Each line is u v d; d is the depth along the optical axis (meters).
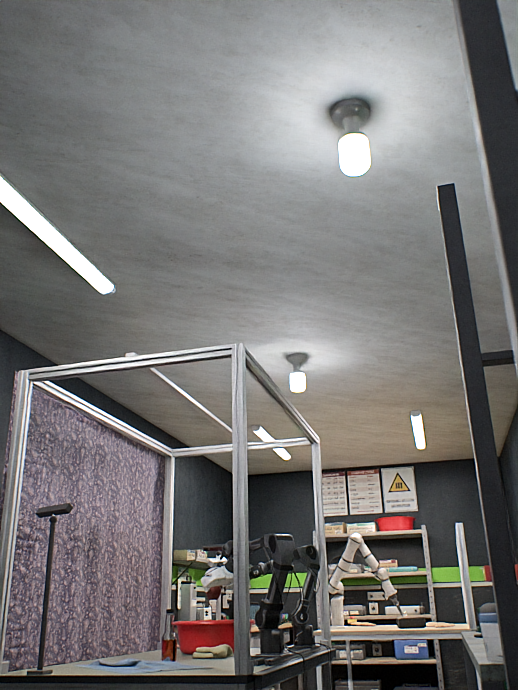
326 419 5.395
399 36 1.798
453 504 6.833
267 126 2.119
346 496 7.139
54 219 2.587
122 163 2.276
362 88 1.974
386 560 6.643
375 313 3.481
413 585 6.660
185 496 5.923
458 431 5.866
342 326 3.631
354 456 6.726
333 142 2.199
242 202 2.509
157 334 3.674
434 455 6.771
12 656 2.360
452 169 2.350
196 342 3.796
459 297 1.398
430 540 6.768
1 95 1.967
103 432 3.196
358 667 6.526
